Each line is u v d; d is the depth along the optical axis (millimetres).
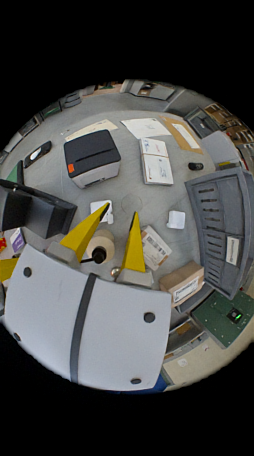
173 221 353
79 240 76
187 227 414
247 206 143
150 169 298
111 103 521
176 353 1053
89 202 298
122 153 286
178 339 1562
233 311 1067
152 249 325
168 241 400
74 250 68
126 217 340
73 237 75
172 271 440
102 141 169
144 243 314
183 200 384
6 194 53
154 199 352
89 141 160
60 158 224
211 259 402
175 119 274
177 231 403
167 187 355
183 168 356
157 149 285
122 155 288
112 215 298
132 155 296
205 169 390
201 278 392
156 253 332
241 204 168
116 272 344
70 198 277
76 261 72
